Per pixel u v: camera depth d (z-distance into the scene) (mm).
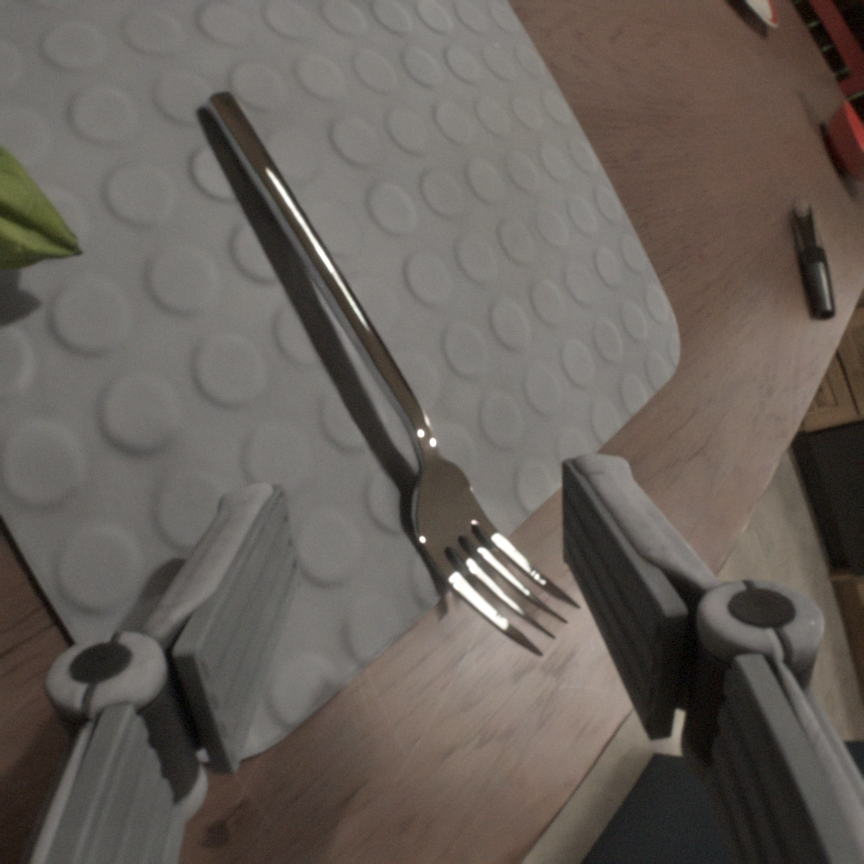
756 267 407
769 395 373
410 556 186
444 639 190
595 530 112
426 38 242
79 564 131
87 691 74
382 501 184
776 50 675
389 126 217
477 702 192
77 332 141
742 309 374
